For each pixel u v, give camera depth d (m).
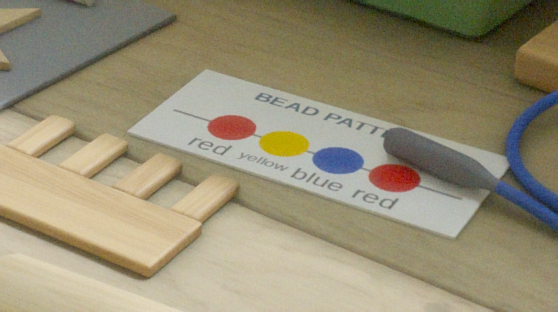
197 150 0.529
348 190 0.506
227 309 0.446
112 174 0.515
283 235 0.483
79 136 0.541
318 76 0.585
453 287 0.459
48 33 0.609
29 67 0.581
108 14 0.627
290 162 0.522
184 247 0.474
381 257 0.473
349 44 0.611
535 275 0.465
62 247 0.474
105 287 0.392
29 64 0.583
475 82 0.584
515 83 0.583
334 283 0.459
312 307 0.448
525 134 0.546
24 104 0.560
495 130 0.548
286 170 0.517
